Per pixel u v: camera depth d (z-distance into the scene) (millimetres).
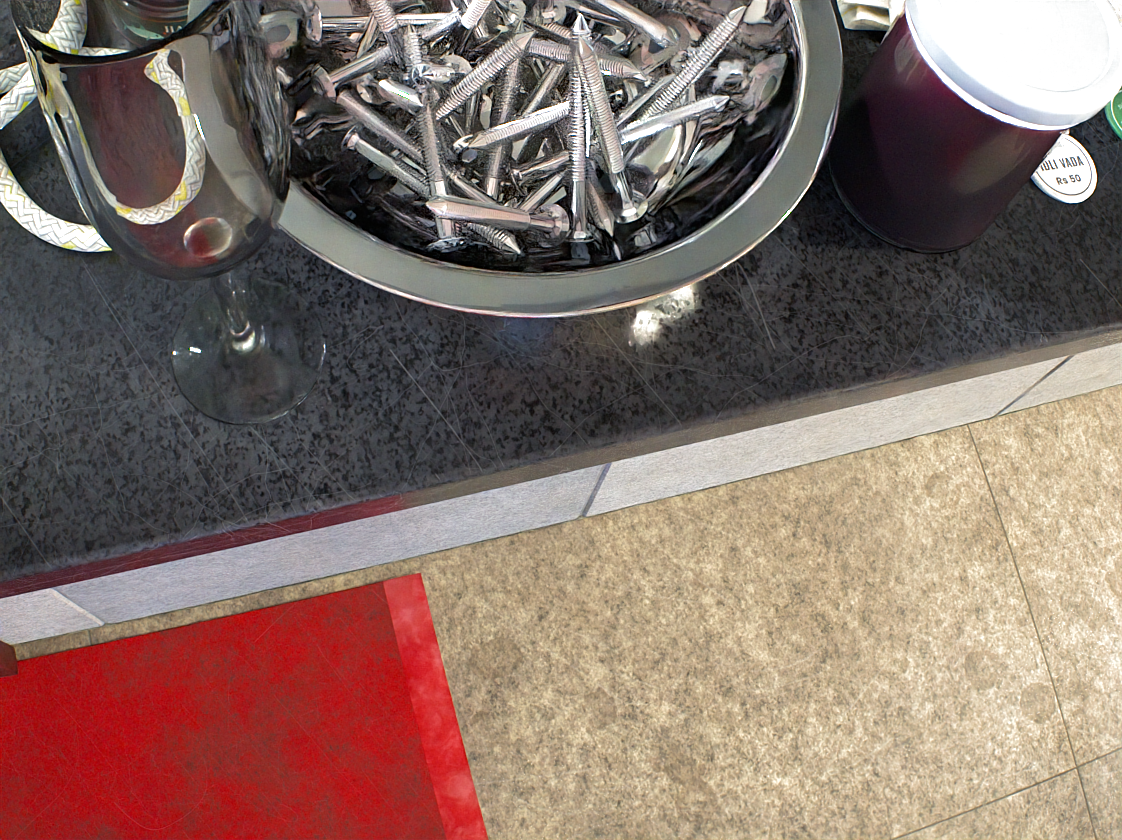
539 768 1384
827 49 421
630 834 1371
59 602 1212
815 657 1468
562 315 373
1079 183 496
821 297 462
